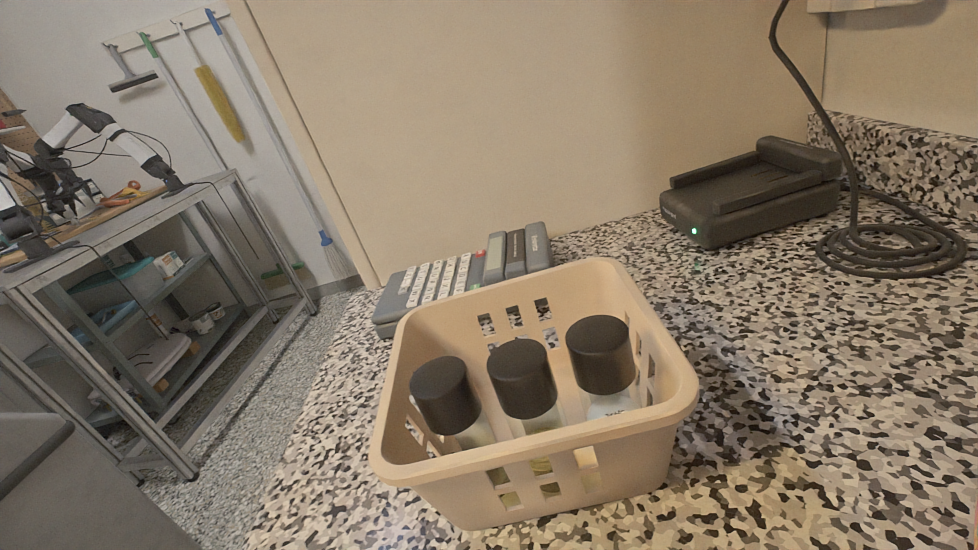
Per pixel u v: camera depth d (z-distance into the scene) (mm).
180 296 2823
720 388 295
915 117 400
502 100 485
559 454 215
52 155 1934
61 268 1442
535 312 338
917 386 258
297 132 493
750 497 232
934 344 278
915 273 326
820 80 488
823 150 410
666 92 487
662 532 230
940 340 279
